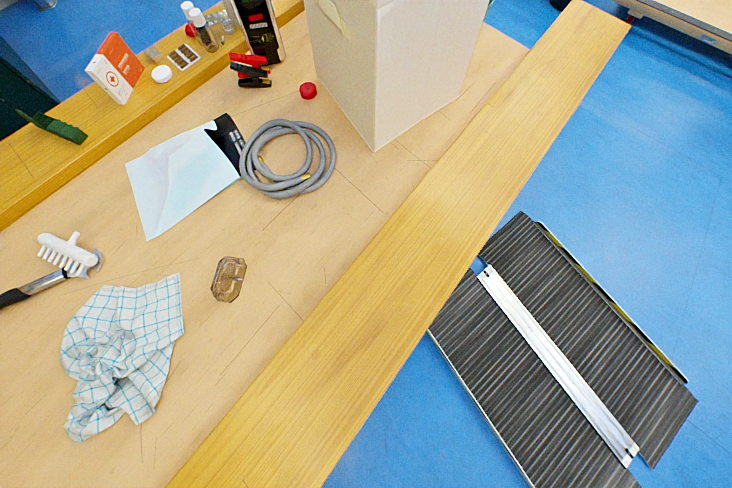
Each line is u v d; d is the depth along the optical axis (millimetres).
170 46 792
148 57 776
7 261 593
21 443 475
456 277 550
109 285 574
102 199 647
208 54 780
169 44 795
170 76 742
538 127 687
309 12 628
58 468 463
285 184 628
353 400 473
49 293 568
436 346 1111
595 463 970
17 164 646
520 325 1130
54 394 502
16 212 622
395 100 599
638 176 1418
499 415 1021
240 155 692
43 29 1824
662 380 1064
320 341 507
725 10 1690
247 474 436
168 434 480
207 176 647
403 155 693
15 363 521
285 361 495
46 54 1738
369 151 697
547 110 707
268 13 690
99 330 533
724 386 1073
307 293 569
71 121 693
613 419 1014
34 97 1348
